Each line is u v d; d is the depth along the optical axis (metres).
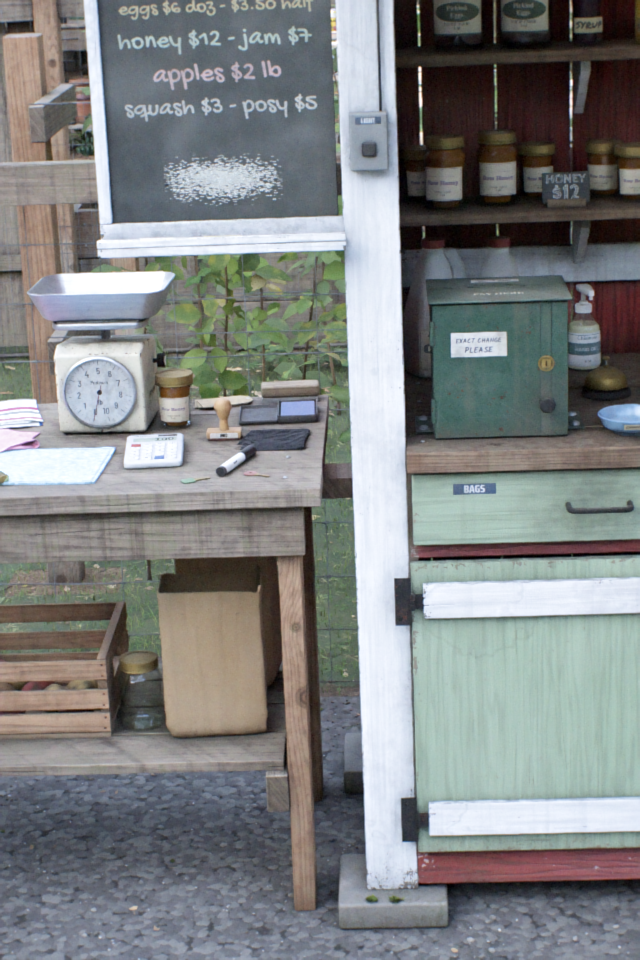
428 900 3.447
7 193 4.103
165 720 3.634
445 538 3.273
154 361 3.675
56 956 3.413
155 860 3.731
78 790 4.030
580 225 3.590
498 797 3.407
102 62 3.096
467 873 3.475
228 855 3.739
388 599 3.329
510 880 3.476
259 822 3.863
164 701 3.718
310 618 3.825
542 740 3.374
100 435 3.614
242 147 3.129
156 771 3.466
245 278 4.914
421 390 3.592
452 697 3.355
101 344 3.584
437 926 3.451
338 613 4.921
